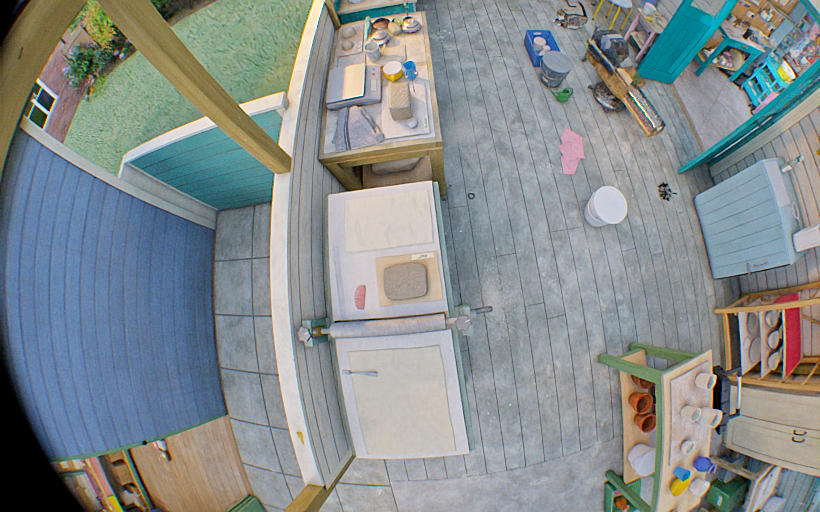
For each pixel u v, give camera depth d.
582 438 1.564
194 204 1.773
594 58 2.359
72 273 0.527
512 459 1.528
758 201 1.373
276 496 1.276
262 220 2.061
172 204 1.504
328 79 1.525
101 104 2.766
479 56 2.608
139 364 0.865
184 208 1.647
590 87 2.491
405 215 1.214
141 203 1.190
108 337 0.688
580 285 1.944
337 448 0.895
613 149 2.306
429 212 1.218
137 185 1.158
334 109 1.425
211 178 1.544
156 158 1.140
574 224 2.089
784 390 0.911
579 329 1.842
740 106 2.630
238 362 1.679
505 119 2.372
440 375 1.007
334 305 1.089
